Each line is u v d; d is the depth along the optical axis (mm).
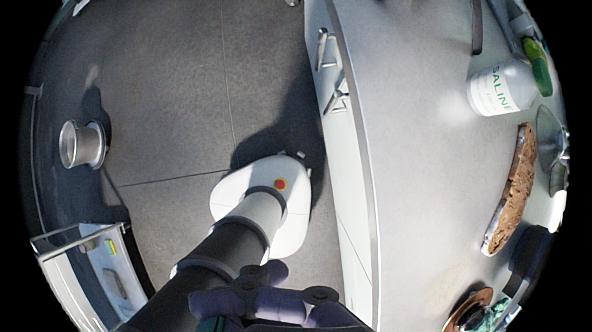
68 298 366
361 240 464
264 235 492
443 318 191
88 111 1150
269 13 1076
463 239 188
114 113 1135
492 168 184
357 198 459
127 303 996
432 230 190
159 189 1129
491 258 186
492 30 177
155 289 1158
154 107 1118
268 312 56
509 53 176
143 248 1149
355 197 479
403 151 189
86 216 1176
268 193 814
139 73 1119
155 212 1135
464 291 189
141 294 981
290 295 59
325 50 515
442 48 184
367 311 437
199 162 1113
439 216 189
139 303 987
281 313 55
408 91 188
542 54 109
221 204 846
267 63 1084
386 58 188
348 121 430
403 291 193
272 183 834
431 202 189
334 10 192
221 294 56
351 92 211
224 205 845
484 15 177
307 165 1089
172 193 1126
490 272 186
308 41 849
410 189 190
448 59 184
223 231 430
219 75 1097
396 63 187
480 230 187
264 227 529
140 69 1119
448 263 189
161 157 1123
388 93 189
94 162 1053
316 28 569
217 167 1110
